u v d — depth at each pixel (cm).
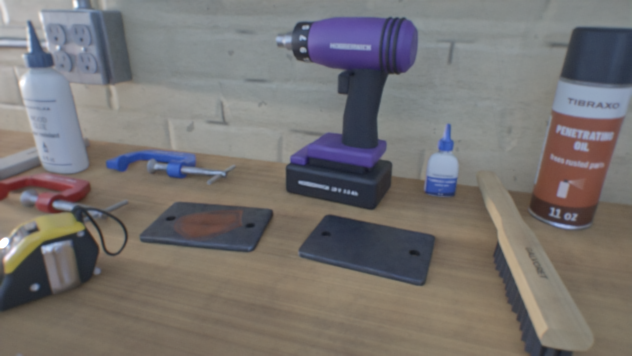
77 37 55.8
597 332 29.0
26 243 29.5
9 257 29.1
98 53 56.1
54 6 61.5
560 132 40.3
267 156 60.8
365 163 44.6
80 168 55.3
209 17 55.1
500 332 29.0
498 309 31.2
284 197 49.0
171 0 55.7
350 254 36.9
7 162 54.5
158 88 61.7
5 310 29.8
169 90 61.3
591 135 38.5
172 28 57.3
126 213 44.8
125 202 45.1
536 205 44.4
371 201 45.3
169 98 61.9
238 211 44.2
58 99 51.0
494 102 48.8
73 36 55.9
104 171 55.9
